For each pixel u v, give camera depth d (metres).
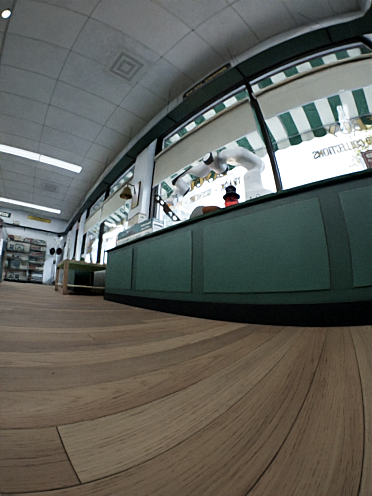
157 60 1.703
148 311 1.204
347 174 0.506
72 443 0.094
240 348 0.432
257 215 0.810
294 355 0.333
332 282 0.546
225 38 1.314
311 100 1.021
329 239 0.572
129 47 1.433
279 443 0.103
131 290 1.537
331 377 0.201
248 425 0.142
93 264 2.451
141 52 1.544
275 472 0.069
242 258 0.840
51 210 6.511
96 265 2.482
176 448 0.113
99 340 0.458
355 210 0.495
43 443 0.078
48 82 1.639
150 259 1.376
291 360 0.310
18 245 4.902
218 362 0.347
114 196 3.738
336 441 0.077
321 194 0.604
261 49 1.272
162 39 1.362
